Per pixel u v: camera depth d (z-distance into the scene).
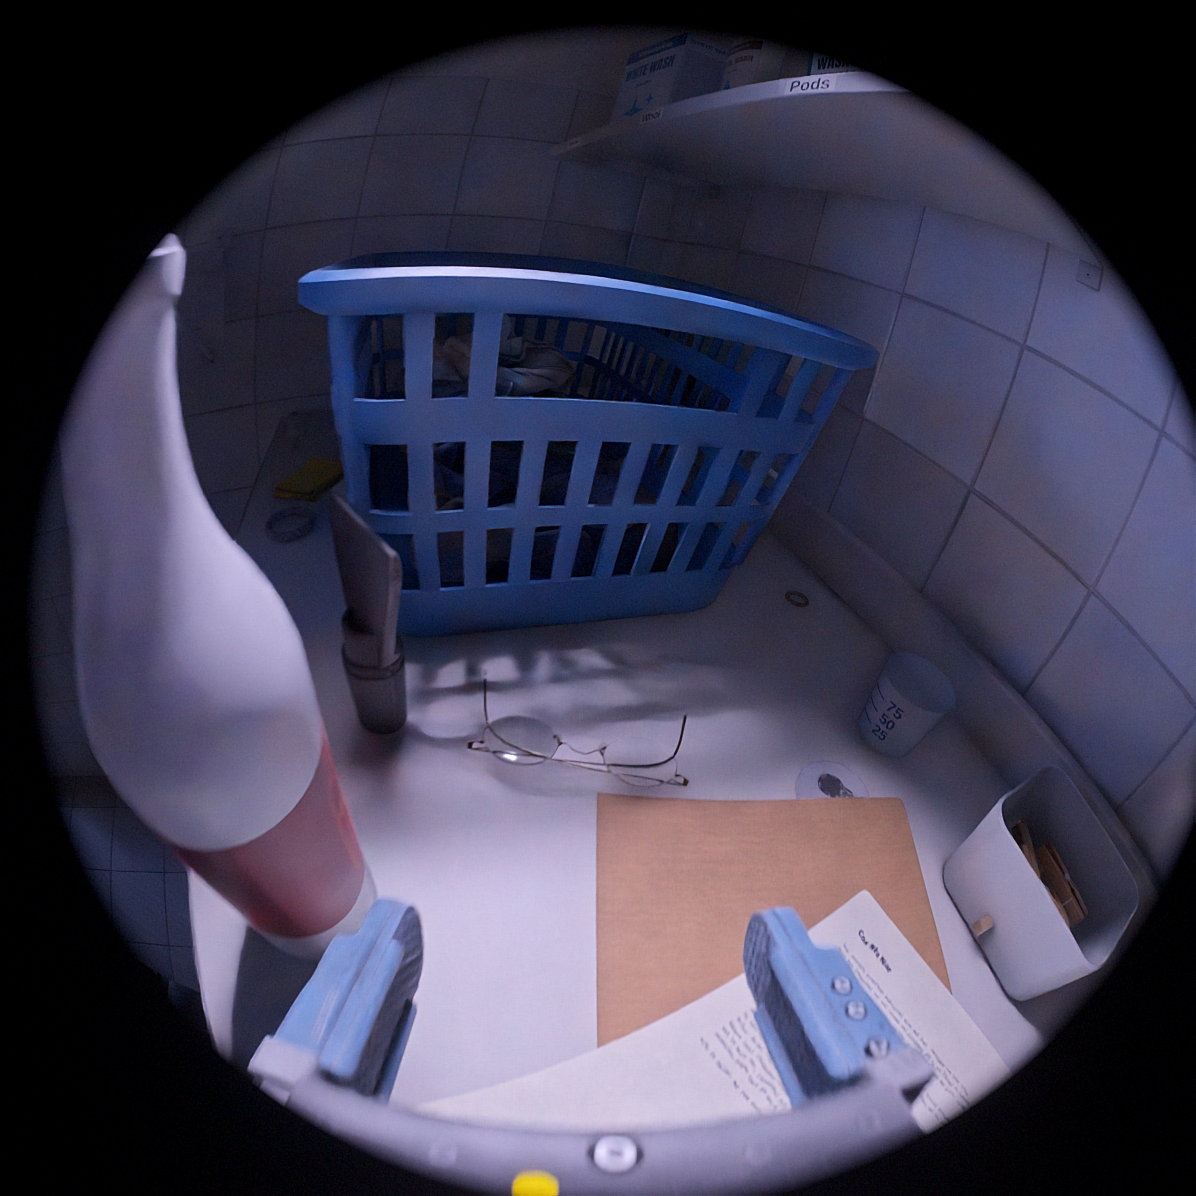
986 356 0.366
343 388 0.235
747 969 0.131
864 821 0.315
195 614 0.091
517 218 0.670
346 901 0.175
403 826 0.266
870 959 0.239
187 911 0.757
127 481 0.068
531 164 0.607
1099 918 0.218
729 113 0.276
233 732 0.100
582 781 0.318
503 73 0.461
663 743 0.354
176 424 0.080
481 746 0.323
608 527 0.367
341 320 0.208
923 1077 0.057
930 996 0.216
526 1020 0.196
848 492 0.560
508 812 0.291
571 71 0.493
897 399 0.474
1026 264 0.288
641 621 0.451
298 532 0.445
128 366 0.057
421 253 0.574
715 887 0.271
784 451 0.369
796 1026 0.093
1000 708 0.380
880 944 0.247
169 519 0.082
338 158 0.467
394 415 0.254
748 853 0.292
